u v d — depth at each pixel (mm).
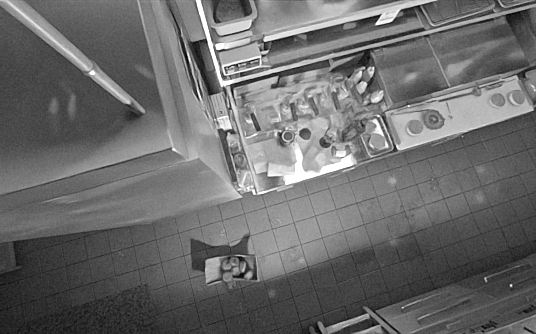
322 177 2516
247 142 1626
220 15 1006
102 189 594
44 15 501
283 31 1053
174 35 757
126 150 456
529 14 1727
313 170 1588
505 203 2513
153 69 486
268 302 2297
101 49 491
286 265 2359
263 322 2265
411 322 1845
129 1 512
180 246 2365
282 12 1069
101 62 486
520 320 1492
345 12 1076
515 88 1725
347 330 2113
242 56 1078
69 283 2282
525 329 1488
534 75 1931
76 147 455
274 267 2353
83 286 2280
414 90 1590
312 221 2438
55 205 611
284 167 1578
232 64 1084
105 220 1152
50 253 2324
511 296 1776
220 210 2435
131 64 487
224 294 2300
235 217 2426
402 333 1733
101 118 466
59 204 613
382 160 2563
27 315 2225
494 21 1698
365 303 2315
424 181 2538
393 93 1582
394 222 2453
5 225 663
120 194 705
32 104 467
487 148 2613
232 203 2450
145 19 524
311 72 1597
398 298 2328
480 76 1620
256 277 2179
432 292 2169
